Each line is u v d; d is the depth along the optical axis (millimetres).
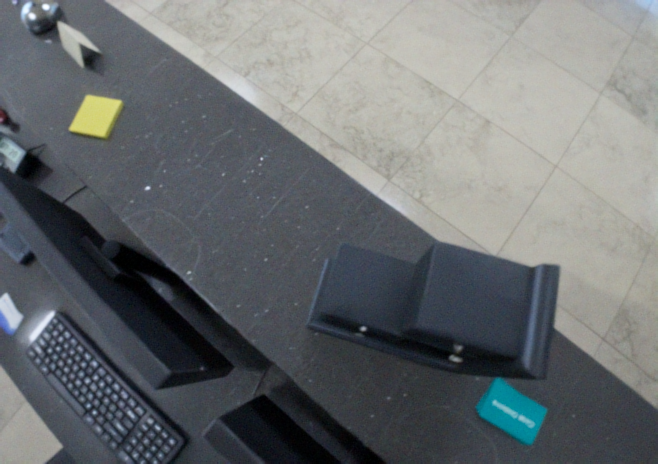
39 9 722
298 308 567
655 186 1828
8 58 740
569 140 1915
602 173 1854
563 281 1686
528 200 1813
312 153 649
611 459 489
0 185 551
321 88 2035
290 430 652
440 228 1775
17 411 1534
